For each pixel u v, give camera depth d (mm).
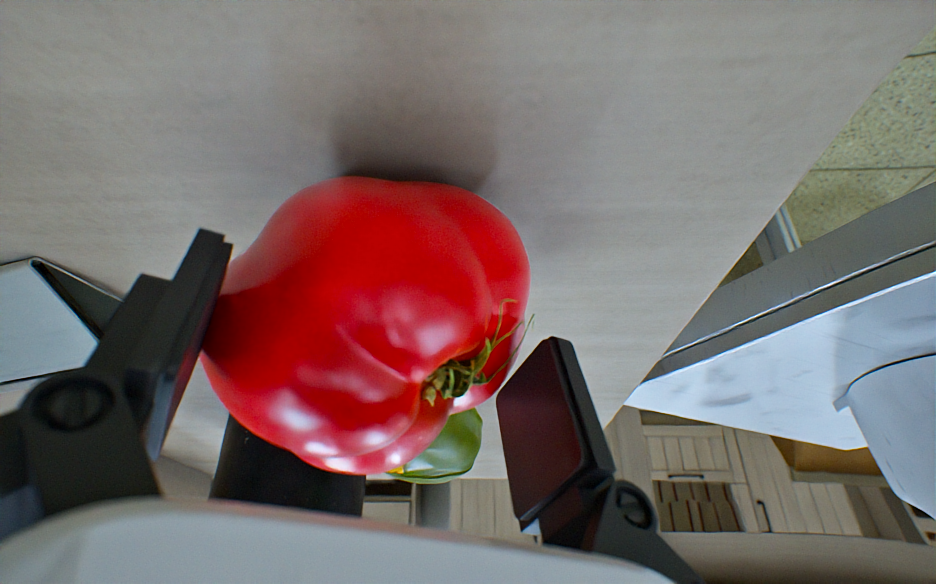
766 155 153
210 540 57
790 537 1000
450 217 132
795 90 133
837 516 2551
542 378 135
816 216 1396
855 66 127
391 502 2834
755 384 447
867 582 965
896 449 413
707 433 2766
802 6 114
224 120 143
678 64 127
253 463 318
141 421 82
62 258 205
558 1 113
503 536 2558
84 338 219
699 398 481
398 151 152
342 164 157
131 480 71
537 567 73
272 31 120
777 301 366
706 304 418
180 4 115
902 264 304
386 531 67
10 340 228
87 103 139
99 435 73
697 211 175
